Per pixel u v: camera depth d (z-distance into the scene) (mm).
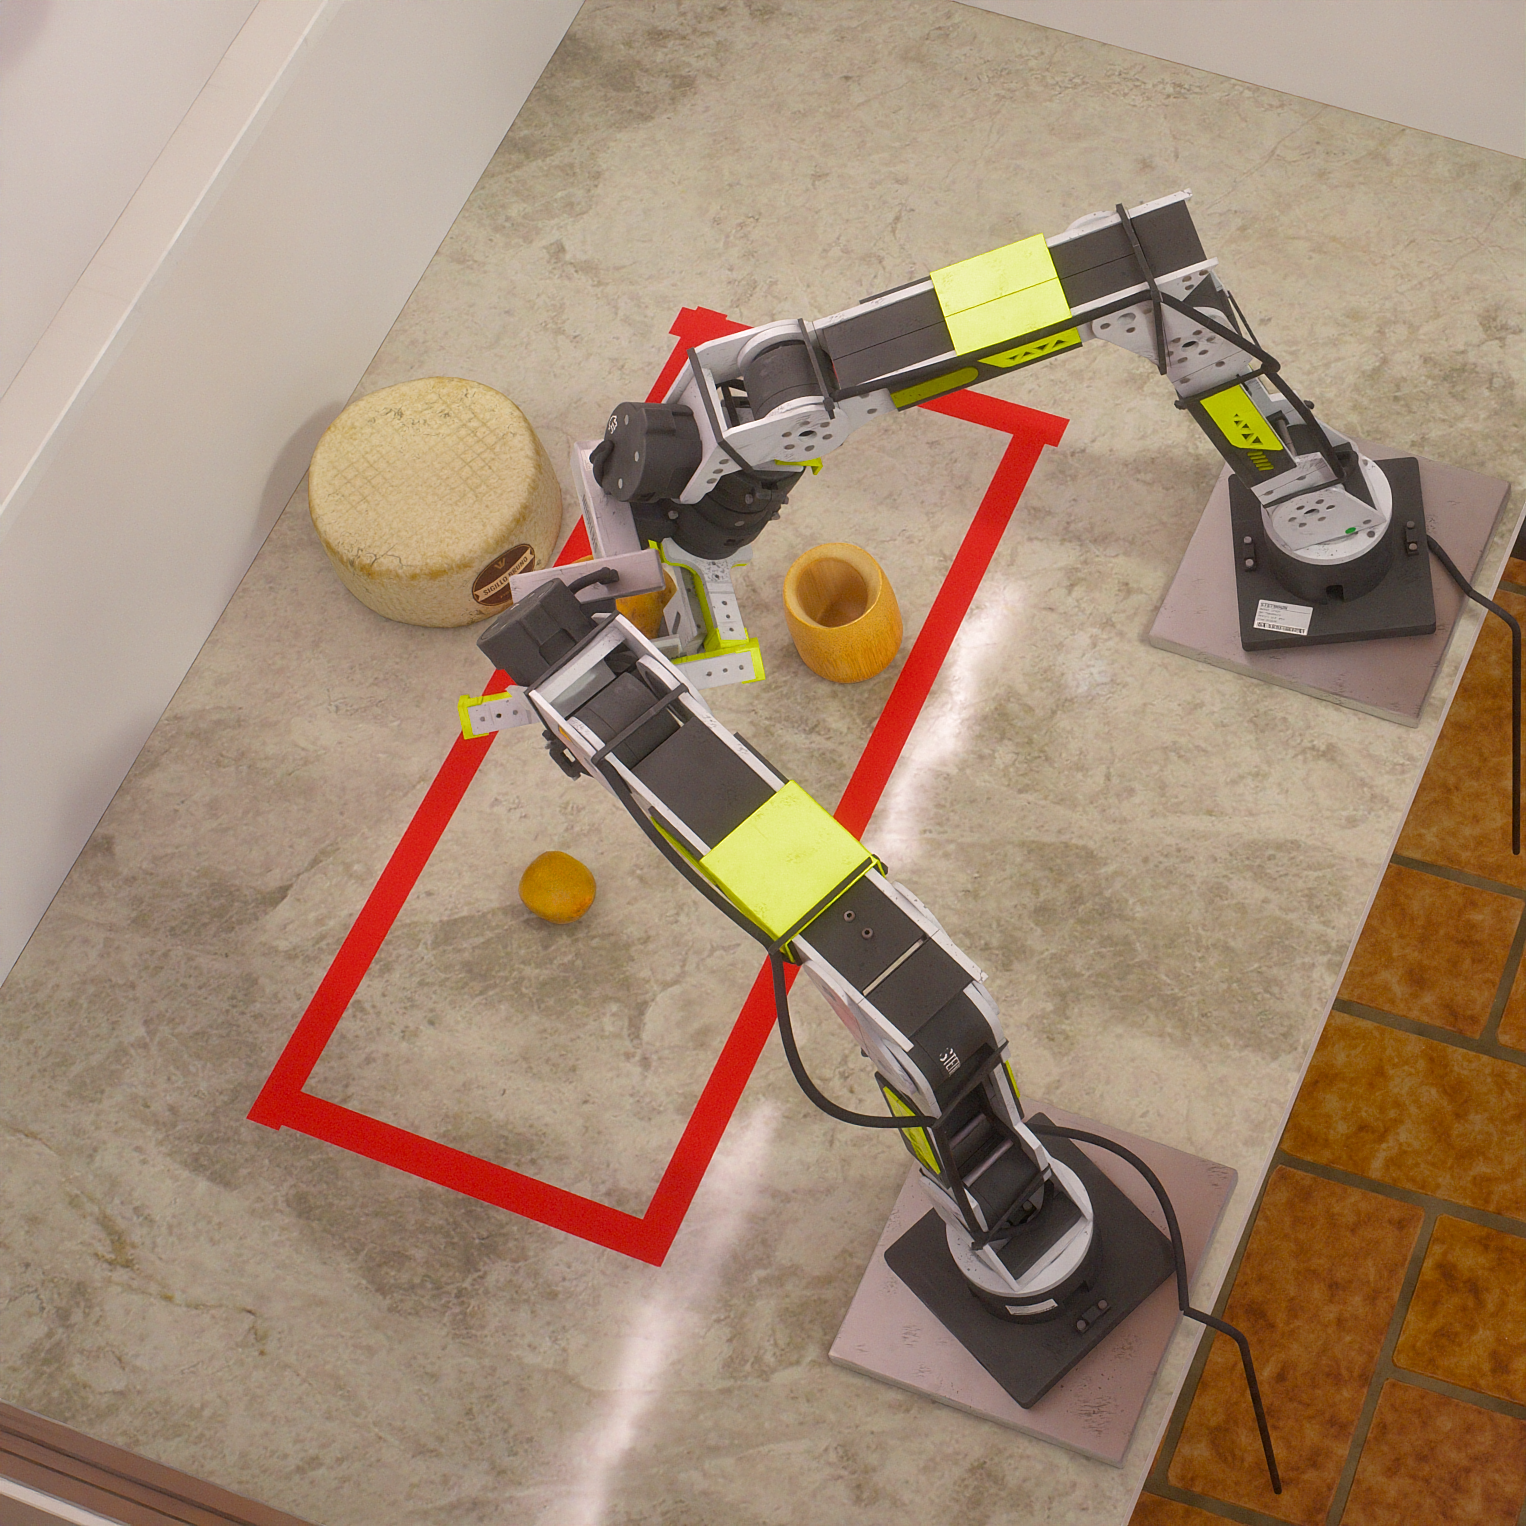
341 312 2616
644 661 1992
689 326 2686
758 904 1912
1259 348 2135
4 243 2187
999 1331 2250
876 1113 2362
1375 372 2640
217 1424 2274
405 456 2523
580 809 2485
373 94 2569
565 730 1966
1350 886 2430
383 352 2686
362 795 2497
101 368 1764
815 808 1940
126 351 2354
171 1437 2271
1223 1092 2359
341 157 2551
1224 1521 2944
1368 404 2626
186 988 2428
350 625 2567
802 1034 2392
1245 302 2676
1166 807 2466
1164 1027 2384
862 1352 2262
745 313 2690
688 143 2774
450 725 2523
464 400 2545
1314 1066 3143
